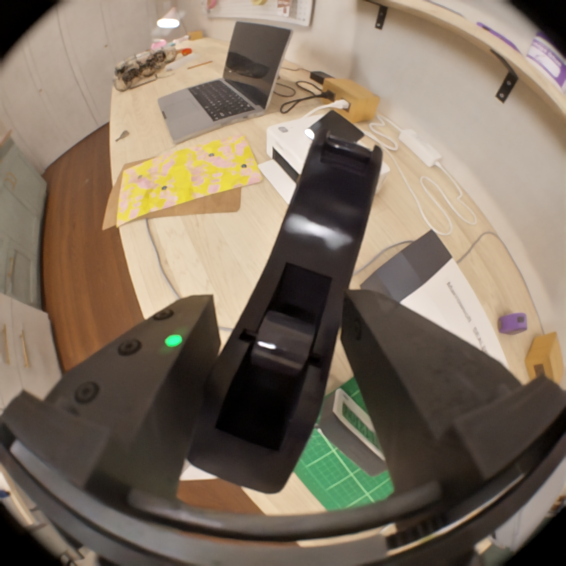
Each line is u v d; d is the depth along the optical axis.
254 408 0.096
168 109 0.443
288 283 0.123
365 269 0.322
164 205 0.340
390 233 0.347
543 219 0.241
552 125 0.111
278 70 0.344
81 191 1.290
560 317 0.244
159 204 0.339
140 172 0.366
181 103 0.453
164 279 0.300
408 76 0.348
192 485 0.738
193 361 0.065
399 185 0.390
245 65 0.411
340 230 0.112
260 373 0.120
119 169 0.377
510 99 0.170
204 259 0.314
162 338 0.061
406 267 0.241
